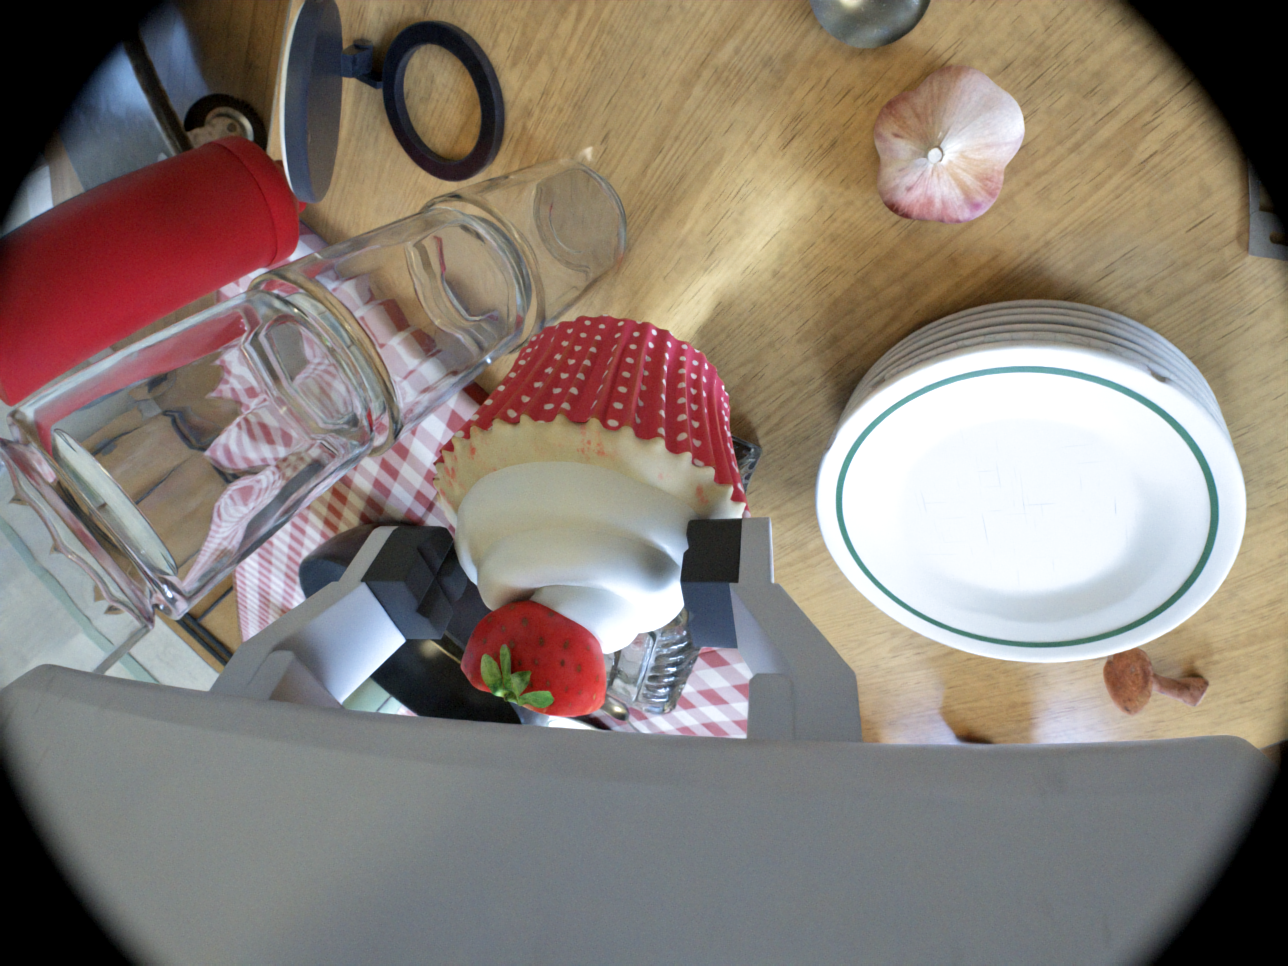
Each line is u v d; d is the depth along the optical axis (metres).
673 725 0.638
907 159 0.203
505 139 0.309
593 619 0.110
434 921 0.055
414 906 0.057
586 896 0.055
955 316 0.243
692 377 0.128
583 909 0.054
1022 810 0.053
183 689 0.086
